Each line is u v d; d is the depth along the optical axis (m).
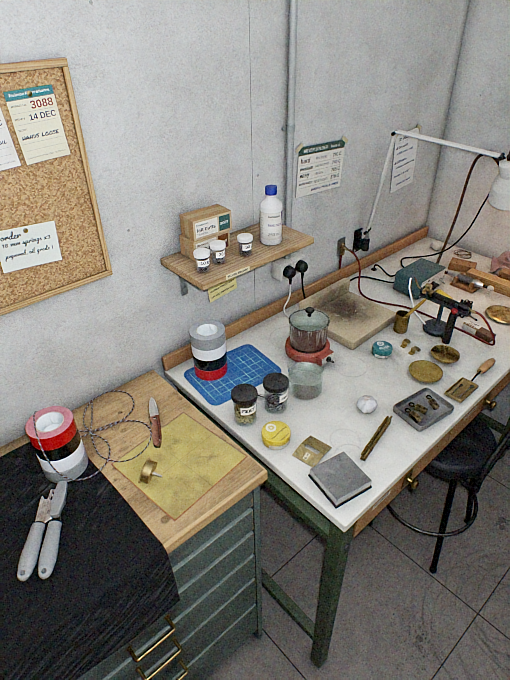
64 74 0.846
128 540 0.903
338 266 1.752
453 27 1.589
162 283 1.232
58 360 1.121
